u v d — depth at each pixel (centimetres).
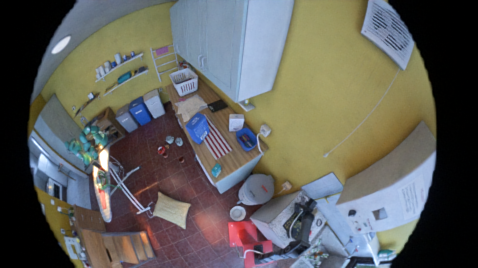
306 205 60.5
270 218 80.8
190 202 151.1
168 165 182.2
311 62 42.6
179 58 207.3
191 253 102.4
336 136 47.8
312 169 72.2
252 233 127.5
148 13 91.6
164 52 169.3
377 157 25.8
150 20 105.8
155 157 187.9
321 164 63.3
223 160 101.4
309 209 55.0
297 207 68.0
